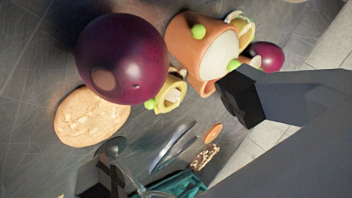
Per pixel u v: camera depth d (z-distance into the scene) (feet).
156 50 0.545
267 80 0.232
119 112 0.858
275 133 2.307
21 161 0.755
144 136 1.270
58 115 0.713
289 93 0.218
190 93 1.350
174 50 0.839
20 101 0.624
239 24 1.075
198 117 1.687
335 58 2.003
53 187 0.964
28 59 0.572
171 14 0.838
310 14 2.019
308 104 0.188
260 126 2.396
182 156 1.991
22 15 0.505
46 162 0.842
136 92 0.564
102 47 0.510
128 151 1.243
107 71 0.528
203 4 0.933
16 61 0.554
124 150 1.205
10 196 0.816
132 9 0.704
